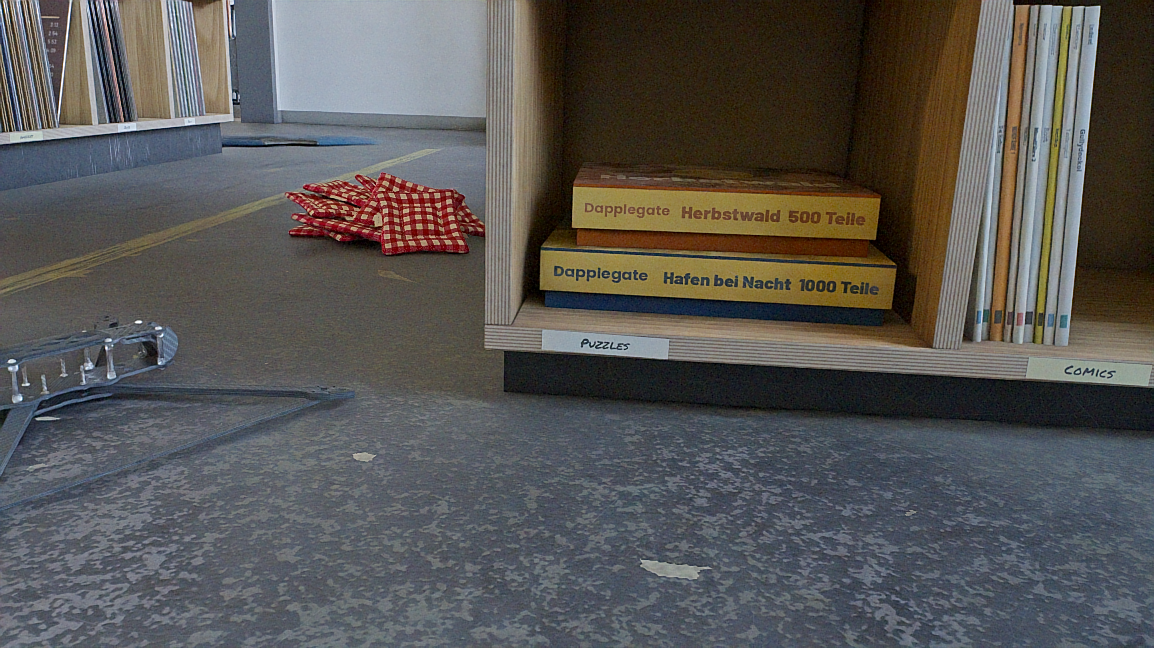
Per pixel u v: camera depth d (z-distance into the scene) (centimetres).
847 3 102.3
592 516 58.1
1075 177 70.2
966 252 69.7
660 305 79.5
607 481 63.2
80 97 212.1
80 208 171.6
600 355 74.4
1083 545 56.5
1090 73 68.2
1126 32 100.4
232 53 630.1
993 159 70.4
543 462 66.0
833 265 76.6
